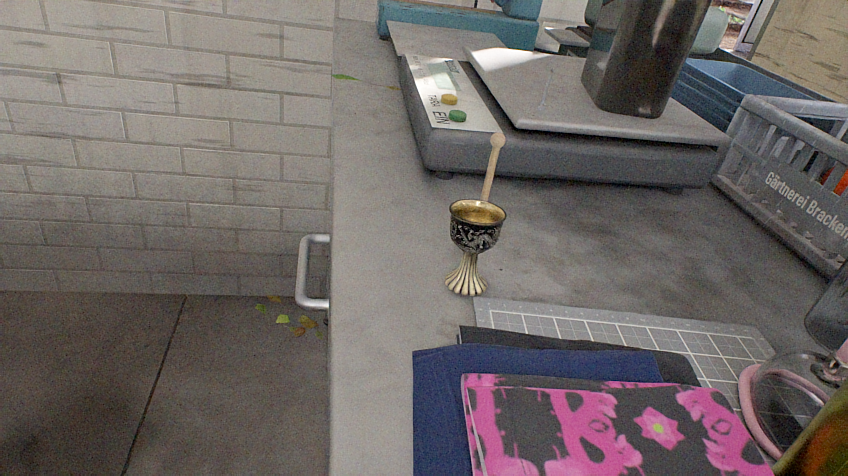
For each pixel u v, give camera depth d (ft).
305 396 4.596
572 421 0.994
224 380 4.613
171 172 4.678
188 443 4.085
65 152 4.447
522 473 0.891
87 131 4.376
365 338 1.237
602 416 1.015
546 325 1.352
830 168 2.194
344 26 3.687
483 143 1.864
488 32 3.578
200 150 4.588
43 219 4.767
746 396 1.205
